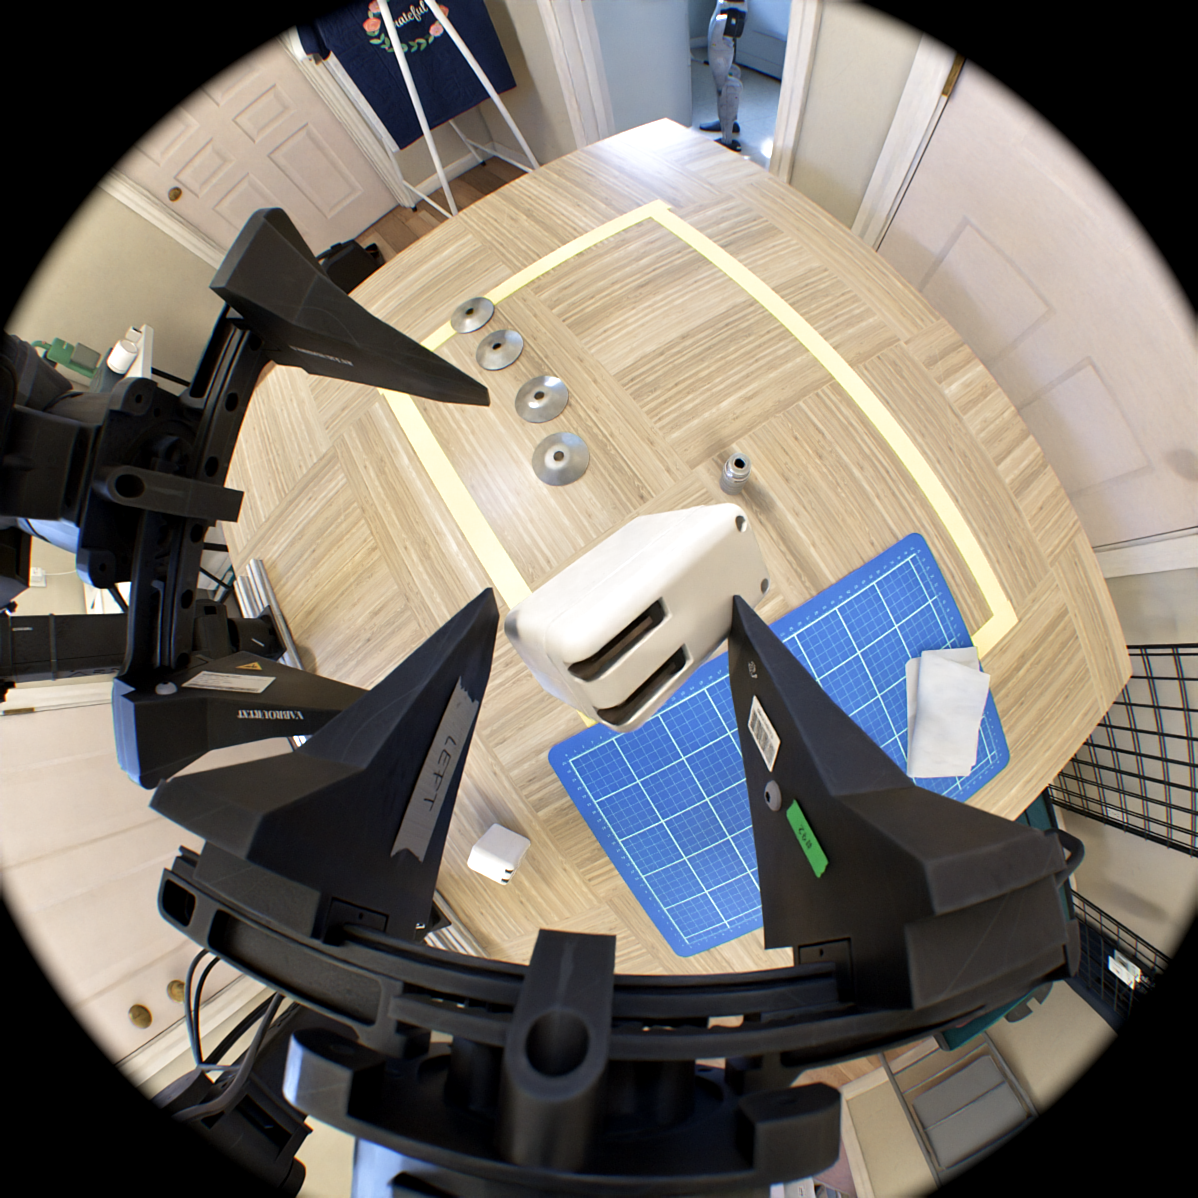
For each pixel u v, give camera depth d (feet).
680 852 1.273
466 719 0.304
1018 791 1.077
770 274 1.267
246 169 2.459
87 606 2.424
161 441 0.236
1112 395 1.002
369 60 1.325
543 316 1.398
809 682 0.244
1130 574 1.341
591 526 1.351
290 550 1.554
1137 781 1.610
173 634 0.278
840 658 1.212
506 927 1.371
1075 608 1.049
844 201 1.701
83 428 0.166
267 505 1.592
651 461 1.326
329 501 1.523
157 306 3.049
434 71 1.759
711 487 1.295
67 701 1.905
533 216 1.427
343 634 1.493
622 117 3.231
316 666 1.515
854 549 1.221
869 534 1.213
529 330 1.405
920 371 1.175
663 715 1.293
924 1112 1.958
